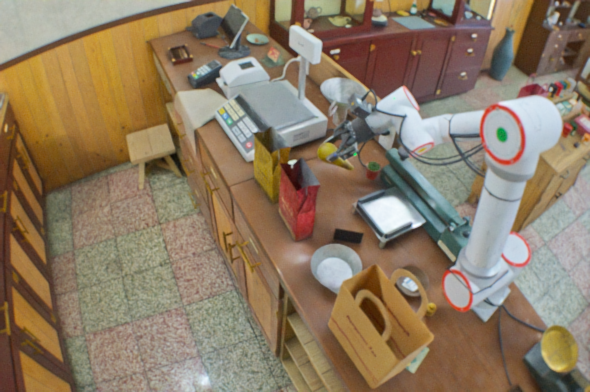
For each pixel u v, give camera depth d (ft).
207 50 6.514
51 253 6.922
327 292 3.418
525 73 13.386
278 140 3.792
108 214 7.690
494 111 2.012
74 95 6.889
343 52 7.939
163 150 7.801
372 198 3.987
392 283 2.625
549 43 11.793
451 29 8.769
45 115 6.786
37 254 5.710
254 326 6.207
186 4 6.761
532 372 2.726
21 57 5.608
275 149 3.943
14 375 3.130
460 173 8.877
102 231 7.383
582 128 6.407
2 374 2.856
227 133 4.815
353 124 3.574
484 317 3.173
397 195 4.076
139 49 6.979
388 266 3.615
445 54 9.518
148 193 8.126
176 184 8.329
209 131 4.911
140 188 8.169
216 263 7.015
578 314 6.114
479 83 12.180
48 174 7.777
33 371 3.660
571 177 7.174
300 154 4.652
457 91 10.989
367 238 3.836
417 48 8.844
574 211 8.146
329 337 3.123
